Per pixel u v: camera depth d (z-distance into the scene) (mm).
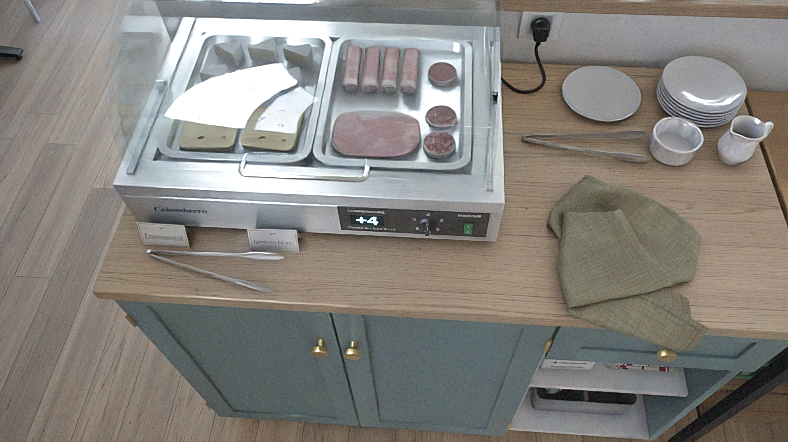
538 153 1178
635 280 995
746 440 1732
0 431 1791
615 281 995
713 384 1281
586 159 1167
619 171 1149
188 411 1813
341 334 1151
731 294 1000
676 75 1223
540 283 1019
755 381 1283
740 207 1097
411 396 1448
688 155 1125
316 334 1160
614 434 1635
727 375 1228
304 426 1781
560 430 1644
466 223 1003
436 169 990
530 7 1221
